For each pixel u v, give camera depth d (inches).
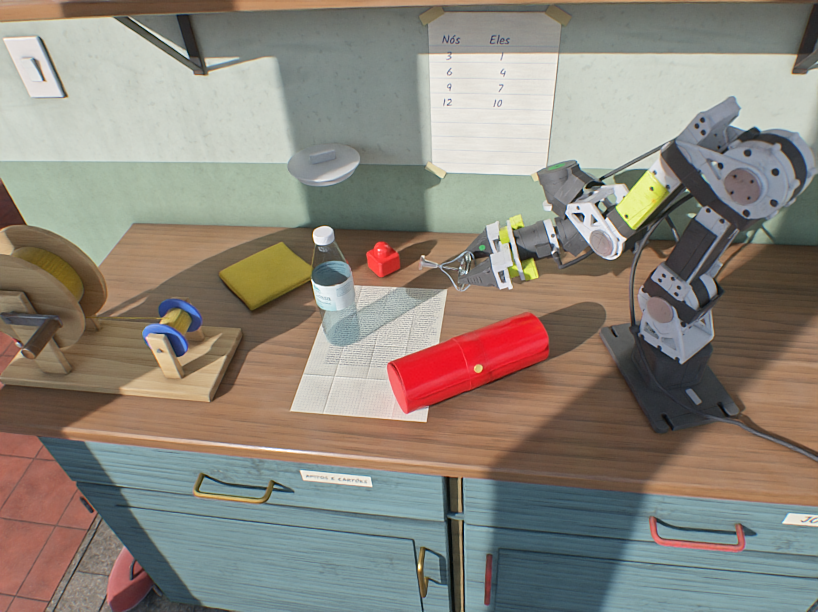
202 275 47.64
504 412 36.22
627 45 38.20
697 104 40.02
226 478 39.36
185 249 50.32
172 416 37.60
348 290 38.21
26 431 38.25
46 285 35.16
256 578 49.50
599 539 38.02
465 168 45.67
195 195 51.08
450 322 42.05
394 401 37.35
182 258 49.44
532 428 35.26
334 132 45.31
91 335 42.40
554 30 38.18
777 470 32.20
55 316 35.22
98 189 52.12
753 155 25.56
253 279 45.77
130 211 53.27
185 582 52.53
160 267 48.76
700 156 27.28
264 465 37.56
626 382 37.24
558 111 41.76
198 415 37.53
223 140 47.12
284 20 40.25
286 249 48.27
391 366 35.48
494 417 36.01
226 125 46.19
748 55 37.49
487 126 43.17
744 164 25.83
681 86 39.39
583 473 32.91
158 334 36.72
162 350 37.13
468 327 41.58
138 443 37.12
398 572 44.76
